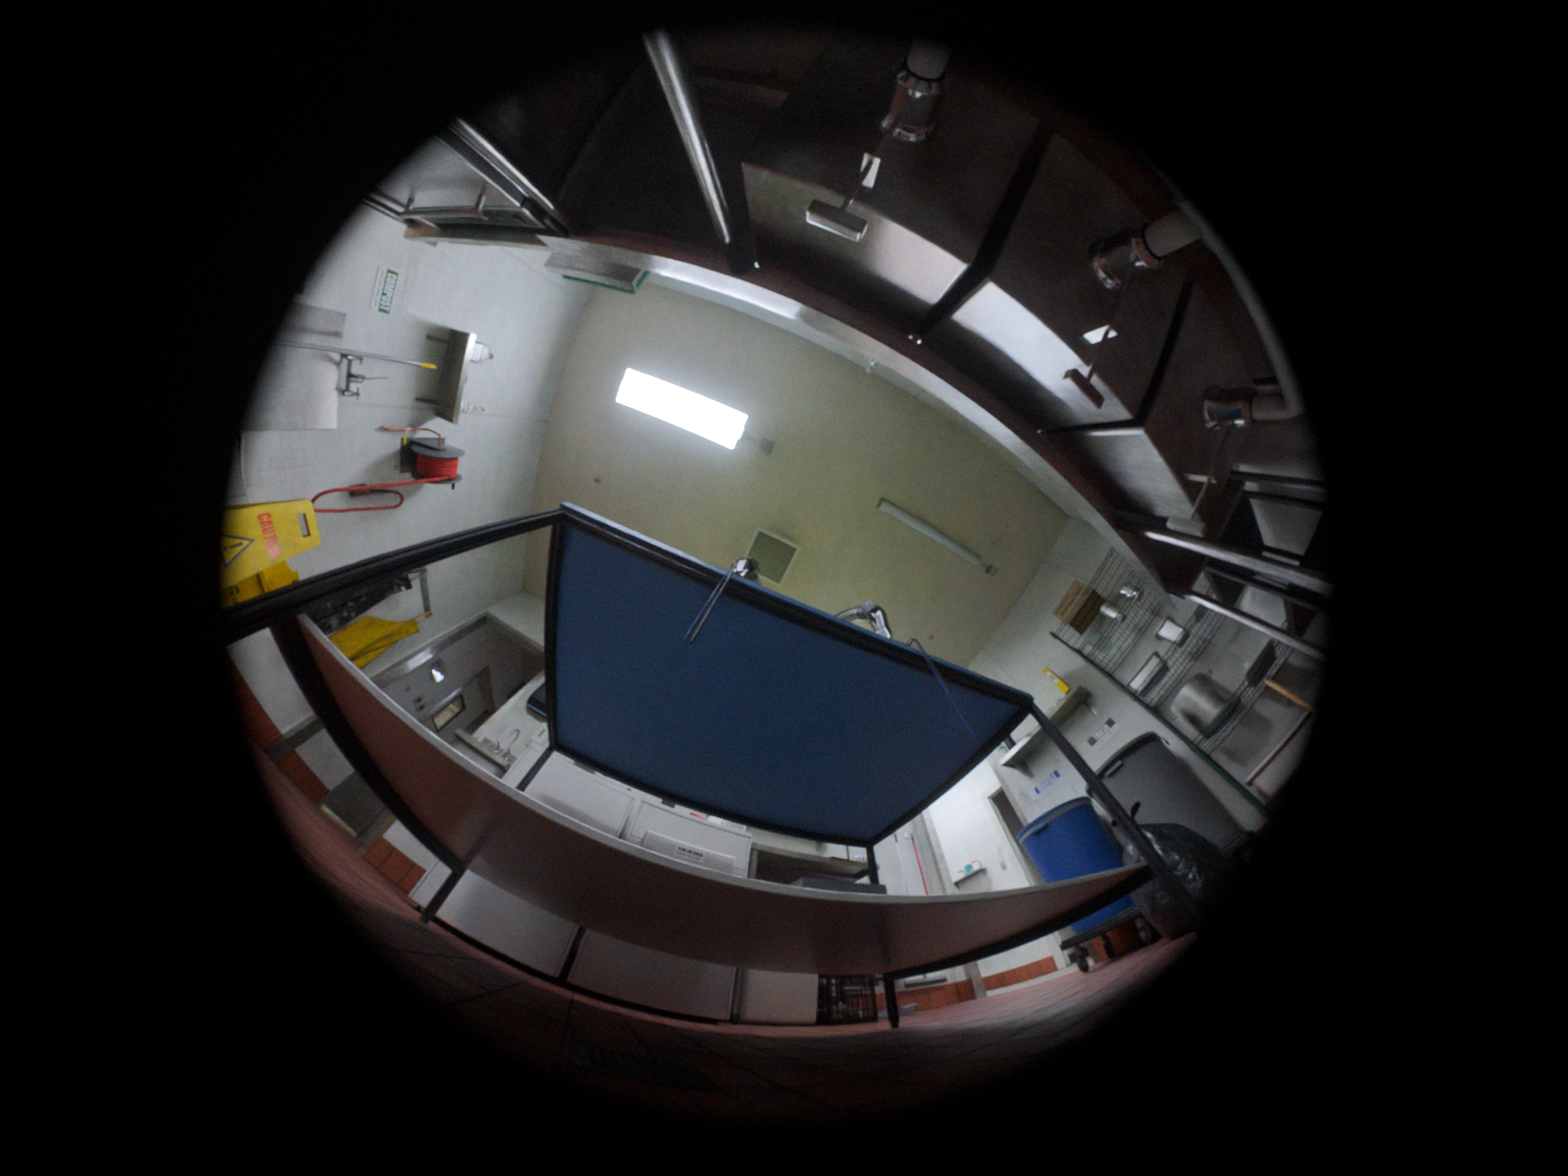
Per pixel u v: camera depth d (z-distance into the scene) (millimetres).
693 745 1077
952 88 170
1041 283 301
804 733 1014
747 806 1226
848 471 2451
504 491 2242
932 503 2495
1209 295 262
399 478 1221
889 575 2753
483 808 233
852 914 261
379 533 1193
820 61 171
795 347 2117
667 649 914
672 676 953
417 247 645
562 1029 177
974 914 295
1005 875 2186
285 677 667
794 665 907
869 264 416
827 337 1910
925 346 595
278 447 483
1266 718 541
